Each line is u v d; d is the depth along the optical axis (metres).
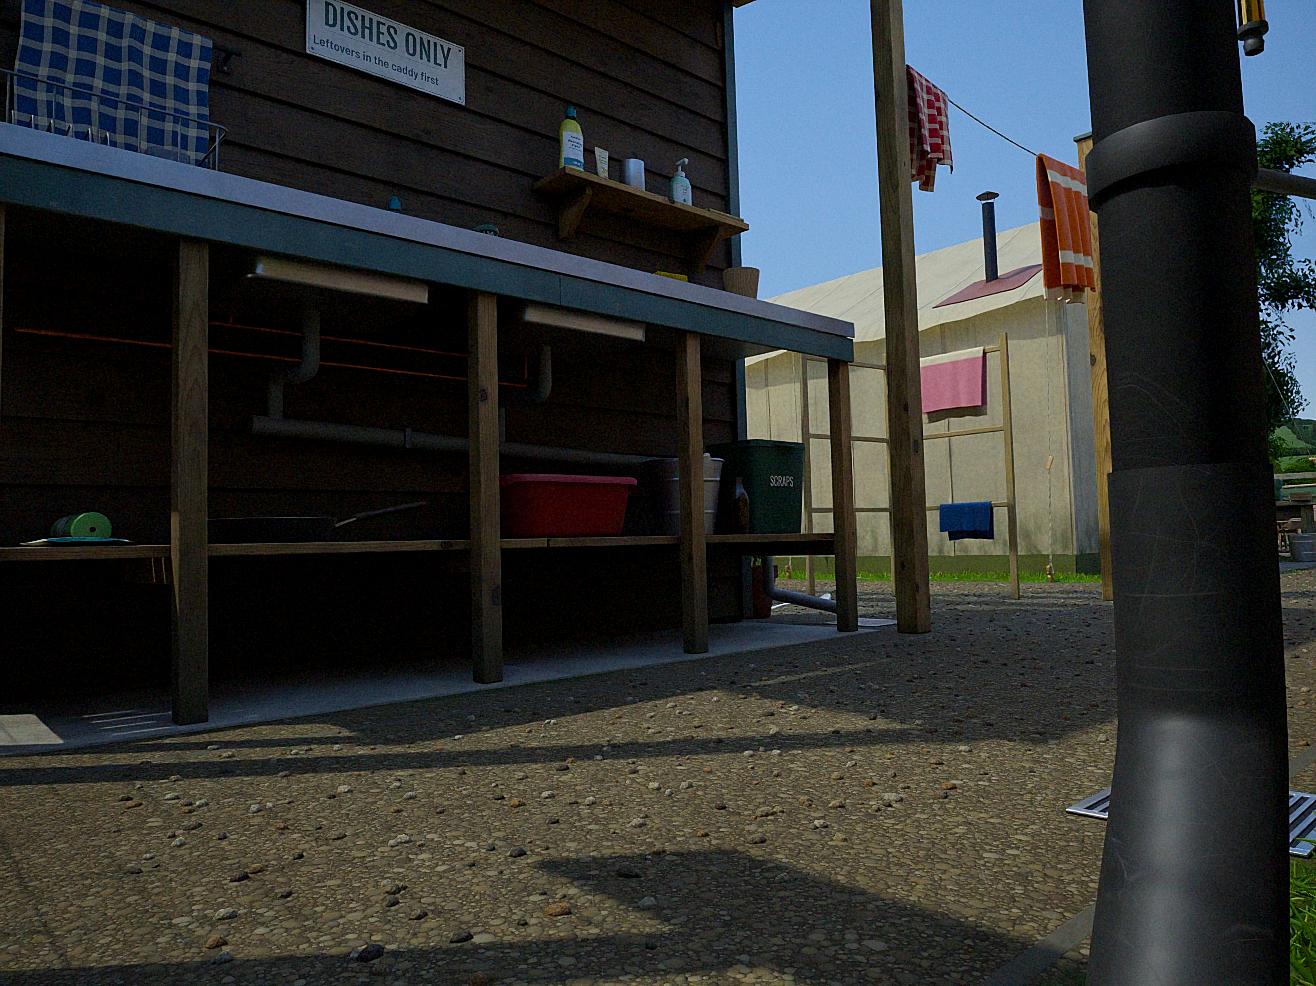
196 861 0.788
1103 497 3.530
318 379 2.069
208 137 1.870
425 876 0.743
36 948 0.612
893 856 0.761
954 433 3.938
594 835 0.840
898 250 2.574
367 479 2.135
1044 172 3.352
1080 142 3.611
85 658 1.728
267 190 1.514
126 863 0.784
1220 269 0.405
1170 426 0.409
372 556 2.141
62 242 1.677
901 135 2.600
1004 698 1.482
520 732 1.320
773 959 0.578
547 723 1.379
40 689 1.707
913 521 2.527
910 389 2.551
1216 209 0.406
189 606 1.416
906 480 2.544
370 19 2.193
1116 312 0.433
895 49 2.607
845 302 7.517
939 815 0.870
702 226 2.818
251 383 1.975
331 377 2.088
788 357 6.696
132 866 0.777
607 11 2.735
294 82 2.069
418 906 0.680
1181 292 0.408
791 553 2.729
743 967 0.569
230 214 1.476
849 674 1.799
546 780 1.044
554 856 0.785
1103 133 0.439
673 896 0.688
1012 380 5.400
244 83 1.988
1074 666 1.811
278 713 1.491
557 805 0.941
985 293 5.653
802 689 1.635
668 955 0.588
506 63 2.470
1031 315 5.310
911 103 2.744
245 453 1.956
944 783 0.963
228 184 1.471
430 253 1.721
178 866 0.775
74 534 1.538
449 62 2.337
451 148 2.335
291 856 0.798
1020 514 5.355
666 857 0.775
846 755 1.125
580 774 1.067
